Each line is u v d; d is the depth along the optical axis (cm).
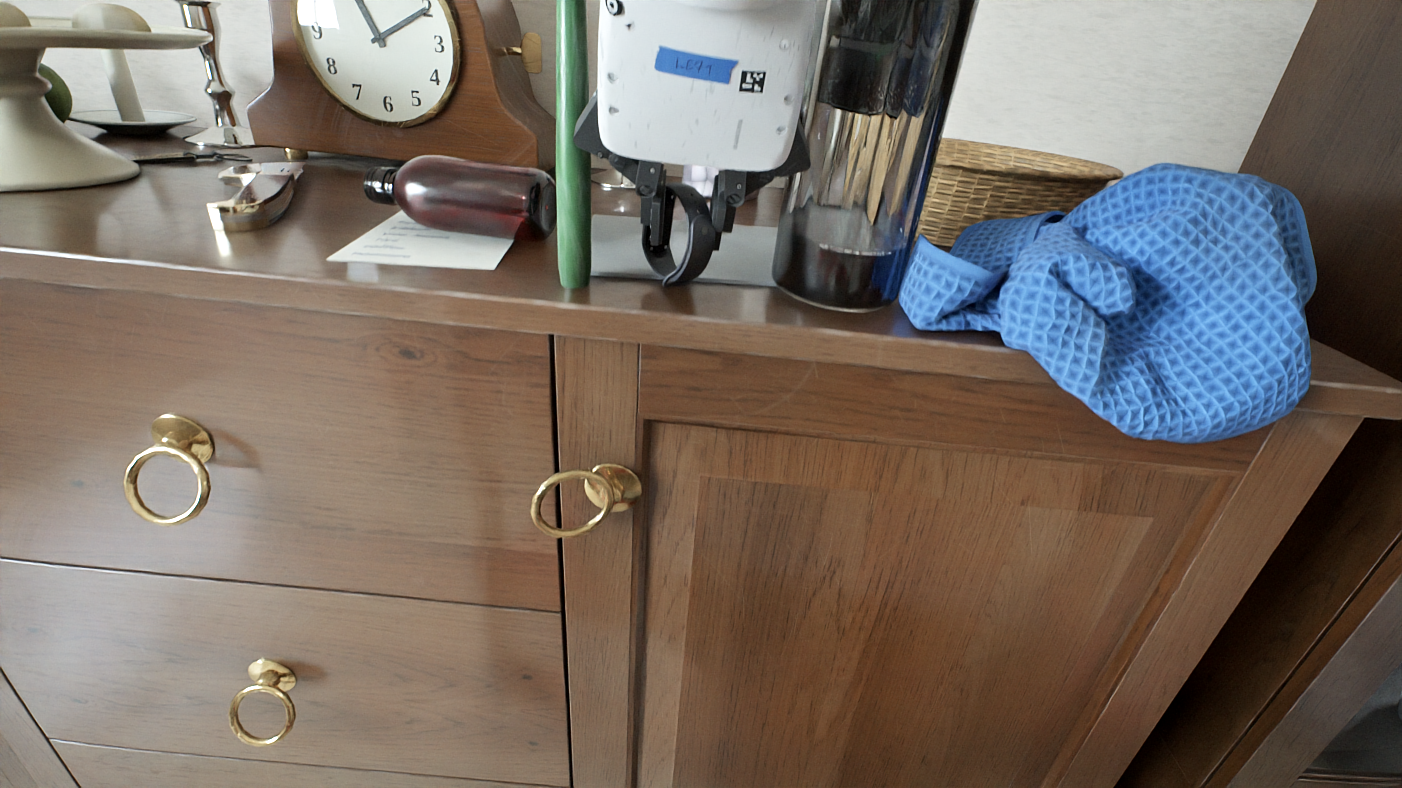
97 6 48.1
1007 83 74.2
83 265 36.6
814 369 40.0
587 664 53.8
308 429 43.1
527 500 45.5
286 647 53.8
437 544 47.7
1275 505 44.2
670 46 26.5
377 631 52.6
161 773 63.5
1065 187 55.8
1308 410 39.2
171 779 63.9
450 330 39.3
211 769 62.9
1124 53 72.4
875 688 54.5
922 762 59.5
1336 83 65.0
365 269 38.8
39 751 62.6
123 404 42.5
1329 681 61.2
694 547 47.3
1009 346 37.7
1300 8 70.0
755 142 31.3
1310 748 66.2
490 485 44.9
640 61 27.3
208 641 53.7
